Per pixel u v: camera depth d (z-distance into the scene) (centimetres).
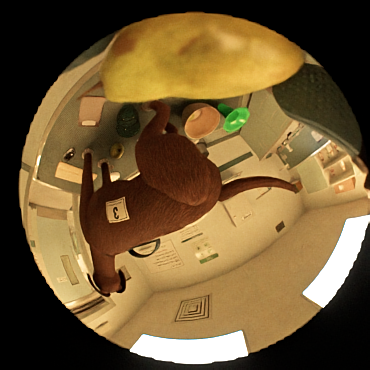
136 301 89.5
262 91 85.5
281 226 151.5
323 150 64.6
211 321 46.6
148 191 17.8
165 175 16.4
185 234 172.7
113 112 22.4
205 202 18.5
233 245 158.5
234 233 163.8
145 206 17.5
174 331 34.4
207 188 17.3
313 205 122.8
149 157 17.1
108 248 17.4
